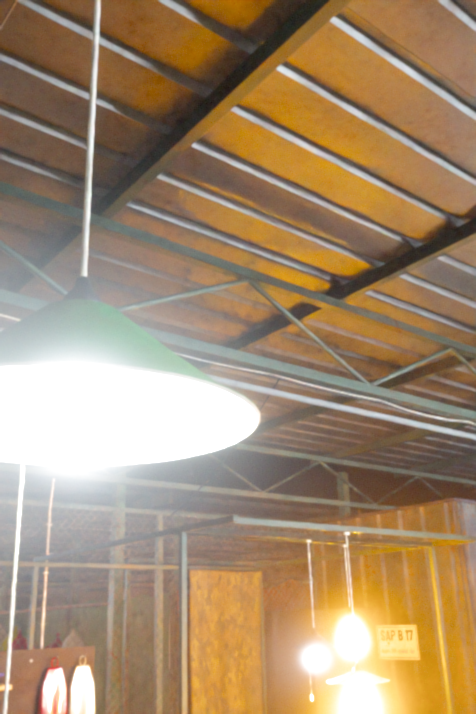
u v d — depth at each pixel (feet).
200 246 8.562
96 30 2.379
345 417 16.086
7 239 8.271
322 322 11.050
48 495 26.916
